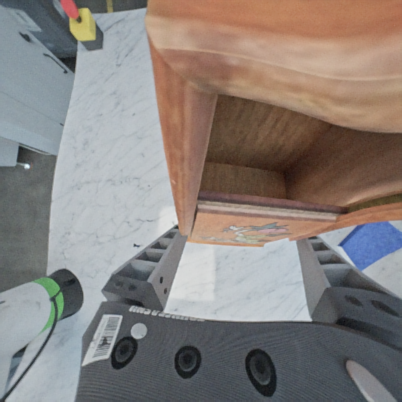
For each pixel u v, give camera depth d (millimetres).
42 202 1603
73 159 536
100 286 471
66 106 1298
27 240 1584
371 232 351
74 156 536
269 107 78
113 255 474
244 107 81
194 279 434
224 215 71
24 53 1073
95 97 555
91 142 529
